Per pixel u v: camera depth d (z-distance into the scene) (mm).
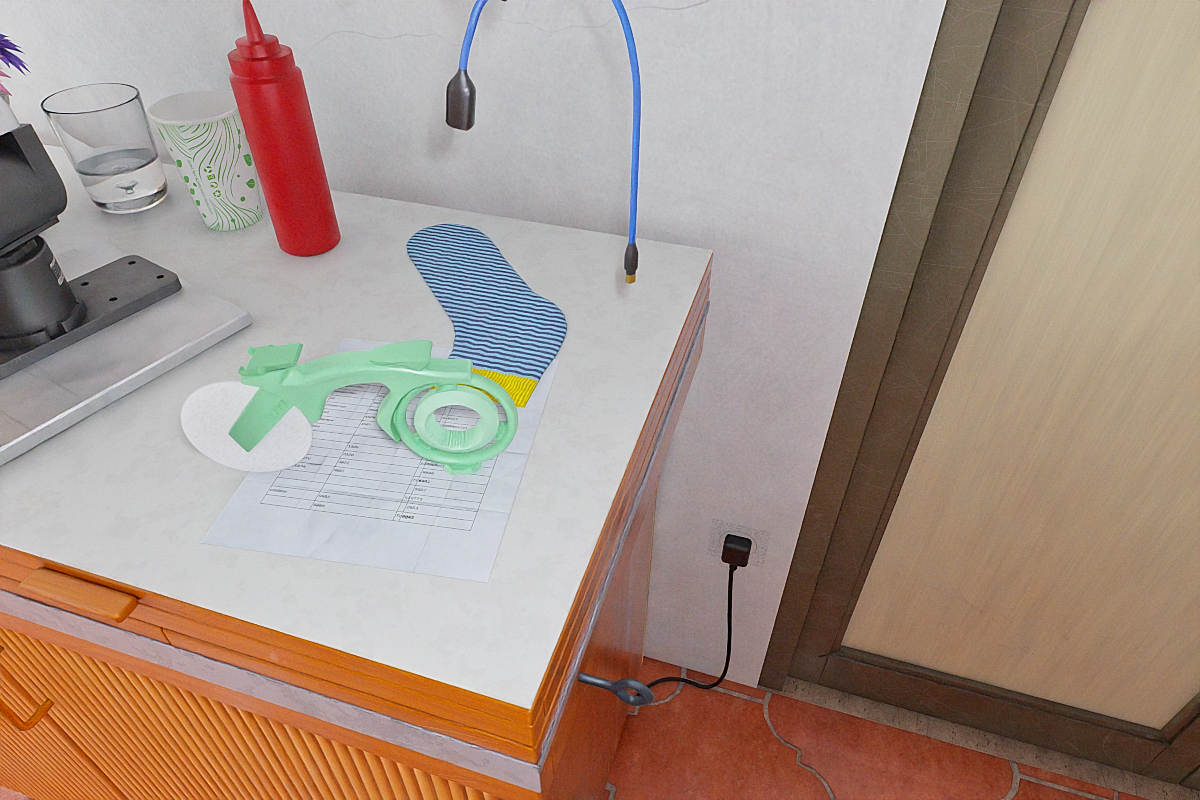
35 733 783
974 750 1154
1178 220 660
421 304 630
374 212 755
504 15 679
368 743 457
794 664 1208
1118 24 587
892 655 1146
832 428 862
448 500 466
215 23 772
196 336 573
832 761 1140
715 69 653
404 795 553
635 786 1110
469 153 777
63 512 456
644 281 660
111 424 516
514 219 746
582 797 844
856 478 930
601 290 649
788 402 851
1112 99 619
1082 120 635
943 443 879
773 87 648
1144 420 785
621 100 695
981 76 623
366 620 401
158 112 678
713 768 1131
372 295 640
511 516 457
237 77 592
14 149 489
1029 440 842
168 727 623
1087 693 1068
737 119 674
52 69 872
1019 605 1002
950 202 692
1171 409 769
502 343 586
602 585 486
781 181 697
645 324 611
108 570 425
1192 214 654
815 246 726
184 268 671
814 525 966
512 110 733
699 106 677
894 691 1173
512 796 440
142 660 487
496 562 431
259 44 581
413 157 800
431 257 684
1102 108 625
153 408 529
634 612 960
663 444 634
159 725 628
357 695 417
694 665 1242
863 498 947
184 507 460
